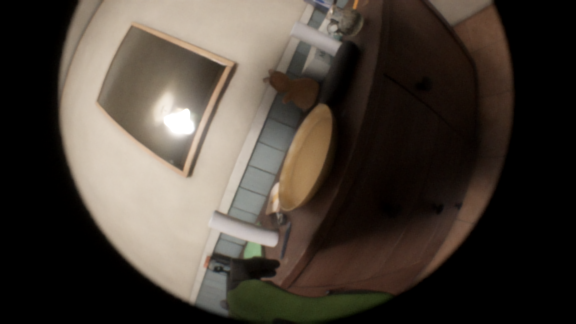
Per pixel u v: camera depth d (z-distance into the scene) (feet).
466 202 0.944
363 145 0.743
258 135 1.984
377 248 0.690
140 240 1.268
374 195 0.751
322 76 1.750
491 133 0.974
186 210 1.663
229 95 2.057
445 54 1.167
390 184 0.779
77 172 1.068
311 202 0.837
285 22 2.371
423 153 0.863
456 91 1.121
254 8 2.327
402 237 0.732
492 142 0.906
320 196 0.787
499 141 0.764
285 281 0.532
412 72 0.945
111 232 1.037
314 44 1.419
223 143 1.944
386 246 0.701
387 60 0.909
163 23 2.028
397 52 0.944
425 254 0.734
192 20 2.124
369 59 0.925
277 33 2.315
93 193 1.149
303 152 1.325
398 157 0.816
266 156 1.993
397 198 0.773
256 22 2.290
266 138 2.031
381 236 0.711
